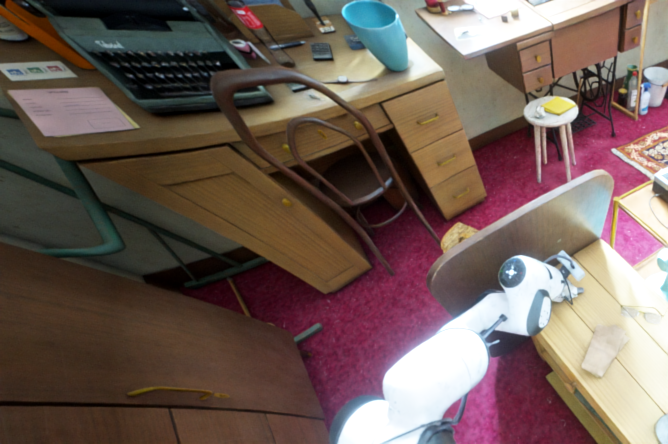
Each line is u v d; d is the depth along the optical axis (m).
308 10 1.226
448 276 0.641
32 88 0.940
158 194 0.968
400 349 1.459
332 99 0.936
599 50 1.529
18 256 0.806
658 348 0.886
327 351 1.449
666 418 0.811
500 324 0.683
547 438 1.316
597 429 1.291
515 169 1.961
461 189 1.618
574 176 1.931
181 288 1.582
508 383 1.405
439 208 1.644
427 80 1.122
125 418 0.698
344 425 0.391
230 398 0.880
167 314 0.923
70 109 0.919
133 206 1.347
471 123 1.890
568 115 1.499
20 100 0.916
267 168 1.046
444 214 1.671
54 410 0.650
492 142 2.088
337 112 1.034
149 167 0.929
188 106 0.940
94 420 0.670
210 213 1.041
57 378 0.684
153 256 1.472
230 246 1.570
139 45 0.924
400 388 0.385
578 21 1.332
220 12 1.154
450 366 0.438
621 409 0.820
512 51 1.311
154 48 0.932
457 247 0.601
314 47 1.132
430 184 1.466
